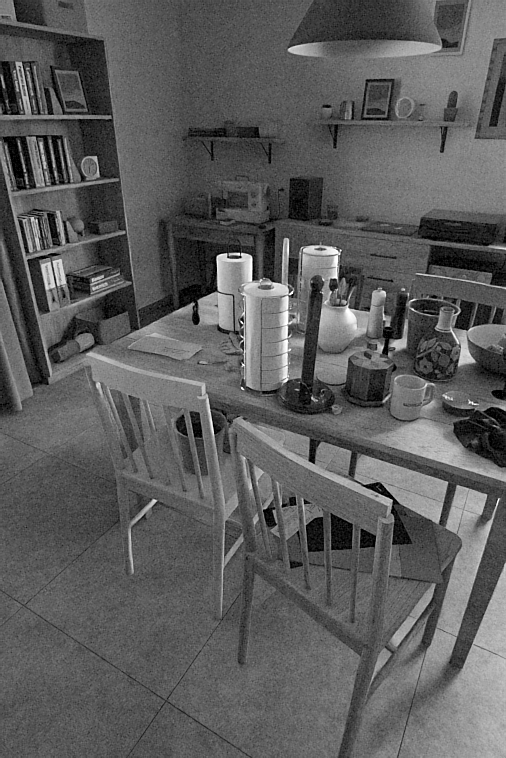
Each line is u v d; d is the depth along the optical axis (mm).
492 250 2708
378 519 818
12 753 1237
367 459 2310
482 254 3168
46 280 2706
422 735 1279
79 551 1813
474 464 1097
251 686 1388
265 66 3343
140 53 3269
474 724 1303
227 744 1259
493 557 1203
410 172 3174
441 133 2904
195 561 1776
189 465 1495
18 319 2686
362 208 3425
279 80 3336
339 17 1057
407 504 2043
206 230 3579
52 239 2773
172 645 1494
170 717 1314
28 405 2718
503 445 1117
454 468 1094
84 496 2074
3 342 2550
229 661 1451
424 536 1287
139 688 1381
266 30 3241
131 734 1278
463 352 1617
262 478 2185
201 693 1370
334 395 1341
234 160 3752
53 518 1960
